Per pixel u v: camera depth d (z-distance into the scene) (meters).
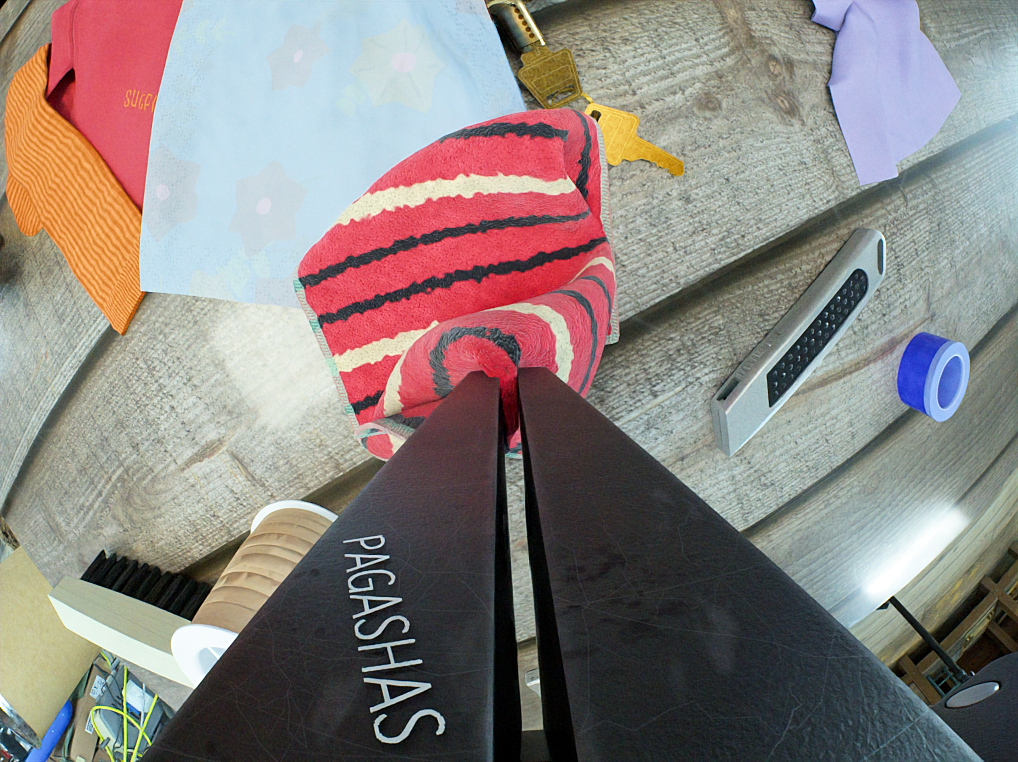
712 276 0.190
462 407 0.069
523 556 0.233
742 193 0.178
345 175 0.161
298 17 0.133
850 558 0.265
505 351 0.091
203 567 0.226
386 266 0.171
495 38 0.109
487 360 0.090
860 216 0.183
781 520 0.242
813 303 0.182
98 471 0.200
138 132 0.139
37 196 0.133
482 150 0.134
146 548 0.220
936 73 0.142
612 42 0.152
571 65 0.148
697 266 0.188
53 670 0.684
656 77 0.158
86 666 0.877
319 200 0.166
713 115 0.165
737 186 0.177
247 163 0.157
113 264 0.159
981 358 0.220
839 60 0.144
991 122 0.156
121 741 1.009
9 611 0.625
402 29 0.143
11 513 0.206
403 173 0.144
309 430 0.201
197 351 0.184
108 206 0.146
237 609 0.138
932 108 0.155
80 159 0.133
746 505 0.235
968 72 0.143
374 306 0.180
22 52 0.094
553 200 0.150
